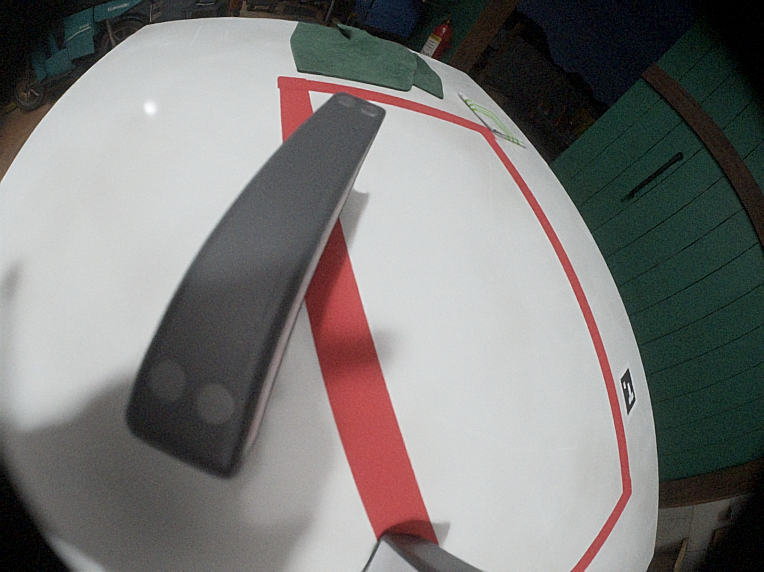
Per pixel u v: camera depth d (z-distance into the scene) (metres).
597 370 0.217
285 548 0.074
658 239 0.769
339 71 0.258
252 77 0.199
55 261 0.071
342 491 0.097
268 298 0.053
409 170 0.214
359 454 0.108
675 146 0.584
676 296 0.701
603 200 1.011
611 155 0.913
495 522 0.112
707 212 0.513
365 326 0.138
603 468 0.166
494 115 0.416
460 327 0.164
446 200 0.216
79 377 0.063
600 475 0.161
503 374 0.162
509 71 3.483
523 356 0.177
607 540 0.128
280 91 0.202
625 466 0.182
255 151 0.159
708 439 0.420
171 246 0.111
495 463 0.131
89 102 0.106
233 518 0.072
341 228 0.159
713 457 0.356
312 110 0.204
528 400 0.162
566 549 0.113
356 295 0.144
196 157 0.138
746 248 0.345
